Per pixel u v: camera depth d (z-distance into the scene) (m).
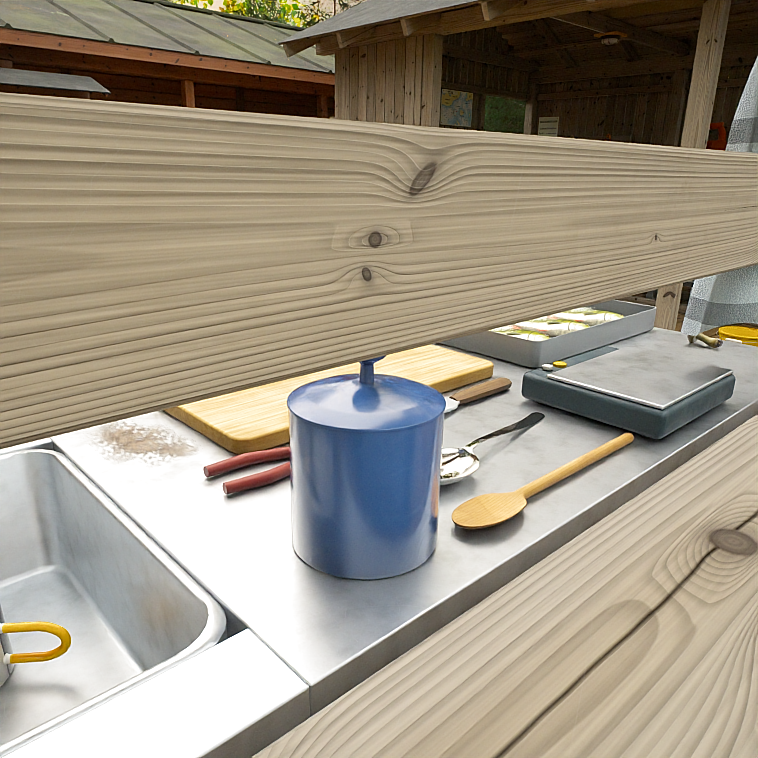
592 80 7.884
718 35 3.857
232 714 0.356
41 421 0.215
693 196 0.520
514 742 0.224
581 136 8.134
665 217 0.494
